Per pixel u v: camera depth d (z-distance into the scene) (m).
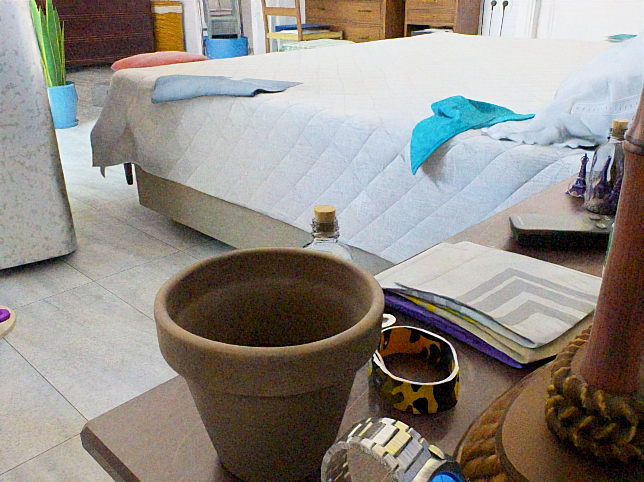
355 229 1.402
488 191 1.130
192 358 0.265
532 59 2.178
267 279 0.355
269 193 1.586
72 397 1.293
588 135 1.020
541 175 1.043
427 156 1.179
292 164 1.493
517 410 0.318
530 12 3.893
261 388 0.260
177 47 6.489
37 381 1.346
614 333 0.269
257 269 0.353
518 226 0.591
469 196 1.164
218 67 2.078
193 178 1.826
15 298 1.697
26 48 1.630
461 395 0.383
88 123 3.751
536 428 0.306
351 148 1.337
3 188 1.709
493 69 1.963
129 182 2.619
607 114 0.981
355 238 1.412
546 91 1.580
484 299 0.471
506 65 2.045
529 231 0.584
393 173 1.274
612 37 3.261
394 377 0.364
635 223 0.249
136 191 2.543
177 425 0.360
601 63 1.113
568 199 0.717
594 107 1.005
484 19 4.137
